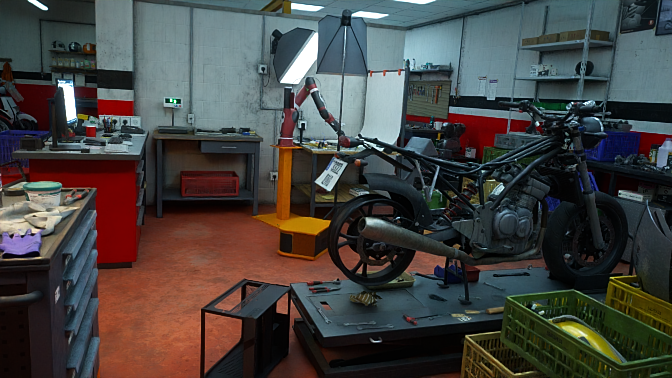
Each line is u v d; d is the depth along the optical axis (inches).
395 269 103.94
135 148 145.84
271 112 233.55
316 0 312.09
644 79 202.54
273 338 102.60
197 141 225.42
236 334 111.18
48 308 45.05
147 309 120.83
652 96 199.21
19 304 41.20
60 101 125.45
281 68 214.02
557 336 77.06
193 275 144.36
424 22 373.70
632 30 207.63
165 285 135.94
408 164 270.79
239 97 227.69
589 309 89.65
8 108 415.57
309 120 240.01
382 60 246.10
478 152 309.99
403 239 92.05
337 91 241.76
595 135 105.84
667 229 79.72
